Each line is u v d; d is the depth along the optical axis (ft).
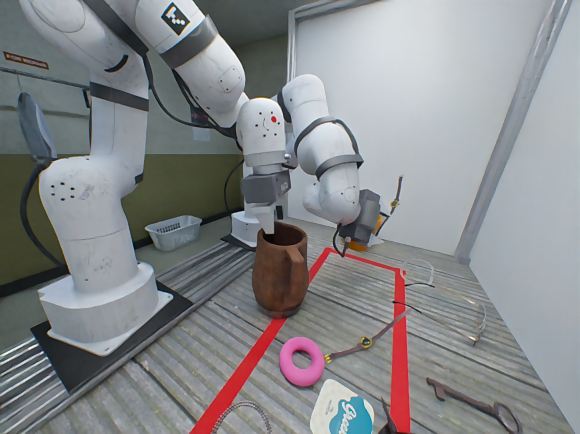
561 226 1.149
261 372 1.026
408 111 2.208
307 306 1.472
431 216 2.354
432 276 1.905
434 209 2.322
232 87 0.903
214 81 0.867
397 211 2.521
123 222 1.022
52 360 0.923
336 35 2.359
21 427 0.743
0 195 4.751
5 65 4.475
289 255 1.116
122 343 1.015
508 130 1.811
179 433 0.797
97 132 1.124
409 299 1.602
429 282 1.816
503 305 1.479
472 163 2.058
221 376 0.999
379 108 2.334
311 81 1.225
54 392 0.825
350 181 1.109
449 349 1.207
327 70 2.502
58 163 0.818
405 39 2.068
